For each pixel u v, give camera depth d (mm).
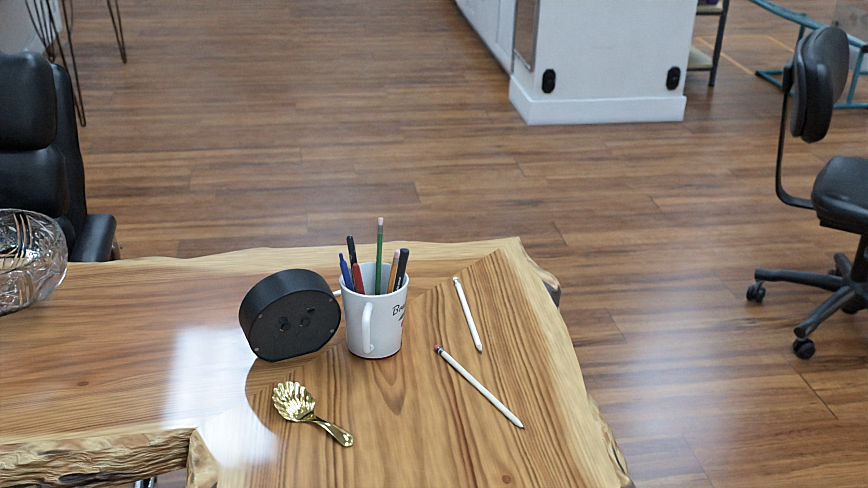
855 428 2253
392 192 3395
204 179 3453
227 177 3475
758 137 3999
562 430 1040
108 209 3208
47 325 1200
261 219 3171
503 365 1148
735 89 4582
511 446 1013
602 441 1025
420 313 1250
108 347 1159
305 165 3595
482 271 1356
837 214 2357
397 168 3594
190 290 1287
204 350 1159
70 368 1118
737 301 2772
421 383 1110
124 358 1139
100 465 1000
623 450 2158
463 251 1410
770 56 5119
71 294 1269
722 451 2165
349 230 3116
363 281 1170
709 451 2163
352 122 4028
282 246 3002
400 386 1104
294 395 1064
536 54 3914
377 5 5915
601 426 1052
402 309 1130
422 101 4297
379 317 1110
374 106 4219
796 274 2679
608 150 3819
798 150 3876
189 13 5609
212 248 2977
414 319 1236
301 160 3638
